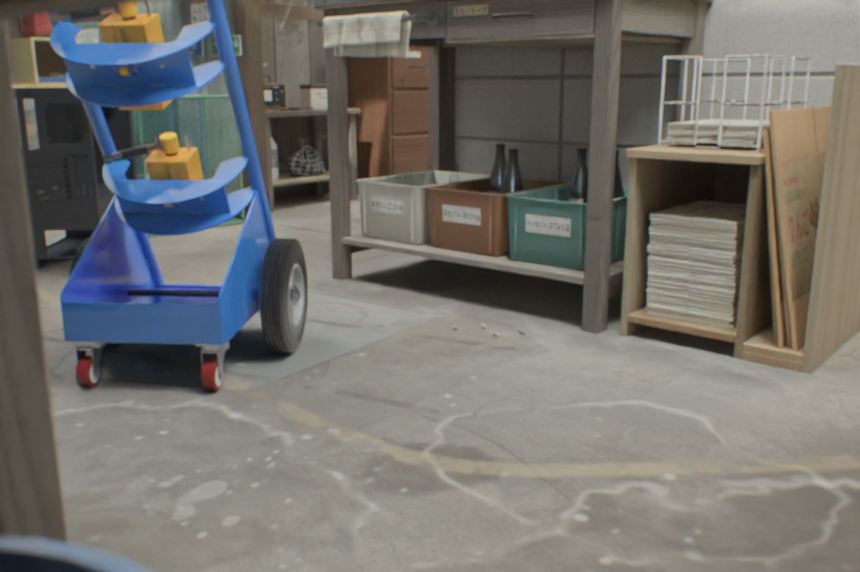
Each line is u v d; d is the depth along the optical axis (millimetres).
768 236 1749
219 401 1572
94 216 2659
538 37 1943
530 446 1374
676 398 1581
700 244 1849
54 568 324
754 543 1083
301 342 1927
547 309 2203
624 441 1392
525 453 1348
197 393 1613
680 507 1176
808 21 2044
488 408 1535
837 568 1027
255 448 1370
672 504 1184
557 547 1076
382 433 1427
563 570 1025
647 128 2365
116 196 1729
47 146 2595
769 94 2016
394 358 1815
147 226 1719
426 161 4492
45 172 2765
